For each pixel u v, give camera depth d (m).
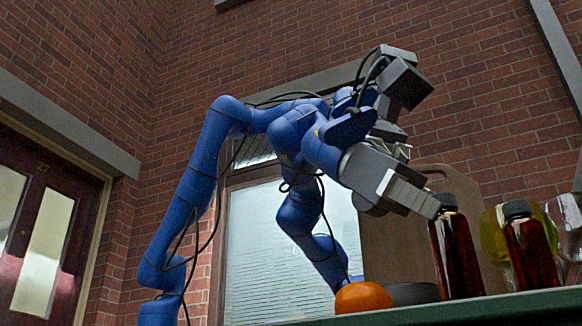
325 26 3.130
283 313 2.412
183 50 3.762
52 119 2.621
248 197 2.895
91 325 2.576
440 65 2.551
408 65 0.569
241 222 2.814
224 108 1.039
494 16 2.547
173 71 3.681
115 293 2.761
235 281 2.636
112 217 2.934
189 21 3.934
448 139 2.312
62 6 2.913
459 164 2.222
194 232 2.767
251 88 3.163
